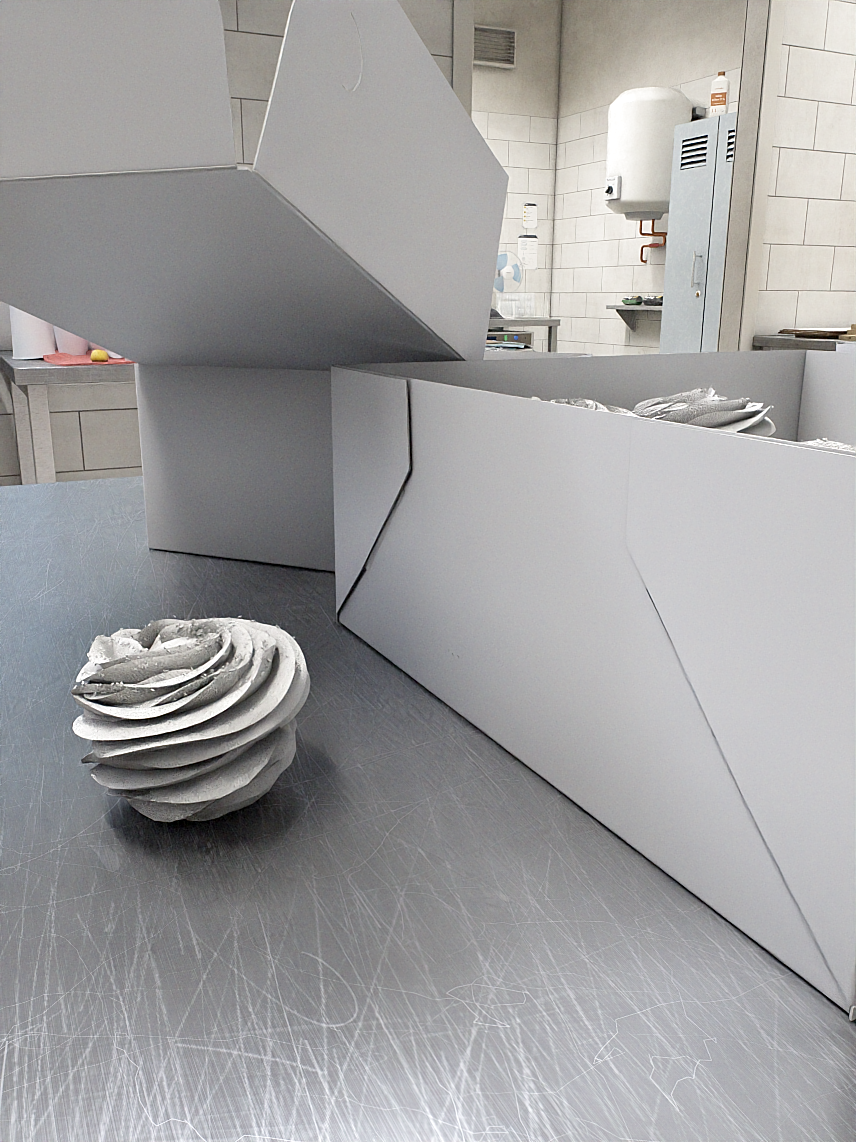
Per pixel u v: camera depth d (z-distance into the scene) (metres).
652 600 0.217
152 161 0.253
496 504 0.271
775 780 0.189
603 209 5.747
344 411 0.361
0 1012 0.182
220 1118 0.159
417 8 2.533
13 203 0.289
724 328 3.334
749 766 0.195
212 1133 0.156
